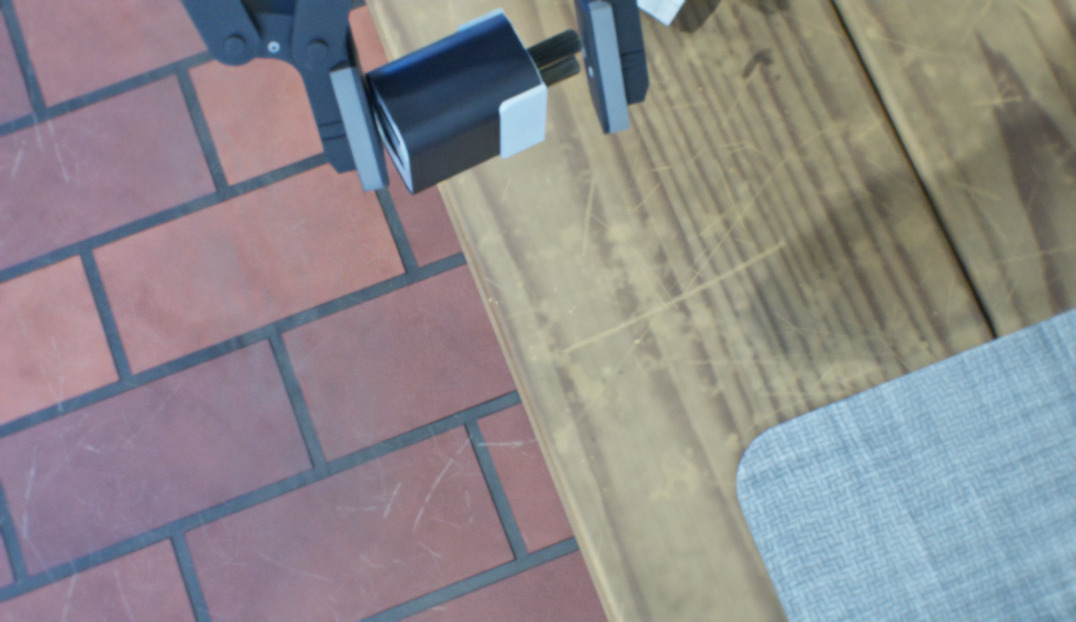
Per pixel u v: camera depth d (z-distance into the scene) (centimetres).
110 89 151.6
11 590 138.3
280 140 149.6
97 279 146.2
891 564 51.1
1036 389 52.6
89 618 137.5
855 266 54.2
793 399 52.9
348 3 39.4
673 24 56.9
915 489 51.8
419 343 143.7
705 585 51.3
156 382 143.3
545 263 54.5
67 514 140.1
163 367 143.7
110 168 149.3
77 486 140.8
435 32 57.1
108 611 137.6
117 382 143.4
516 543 138.4
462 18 57.2
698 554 51.6
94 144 150.0
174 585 138.1
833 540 51.4
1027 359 52.9
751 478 52.0
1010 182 54.9
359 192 148.0
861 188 55.0
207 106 150.8
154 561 138.7
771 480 52.0
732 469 52.3
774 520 51.6
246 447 141.4
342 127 42.0
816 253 54.4
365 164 42.3
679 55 56.6
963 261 54.4
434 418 141.7
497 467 140.3
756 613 51.0
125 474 141.0
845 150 55.4
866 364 53.2
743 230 54.7
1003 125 55.5
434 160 42.4
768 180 55.2
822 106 55.9
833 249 54.4
